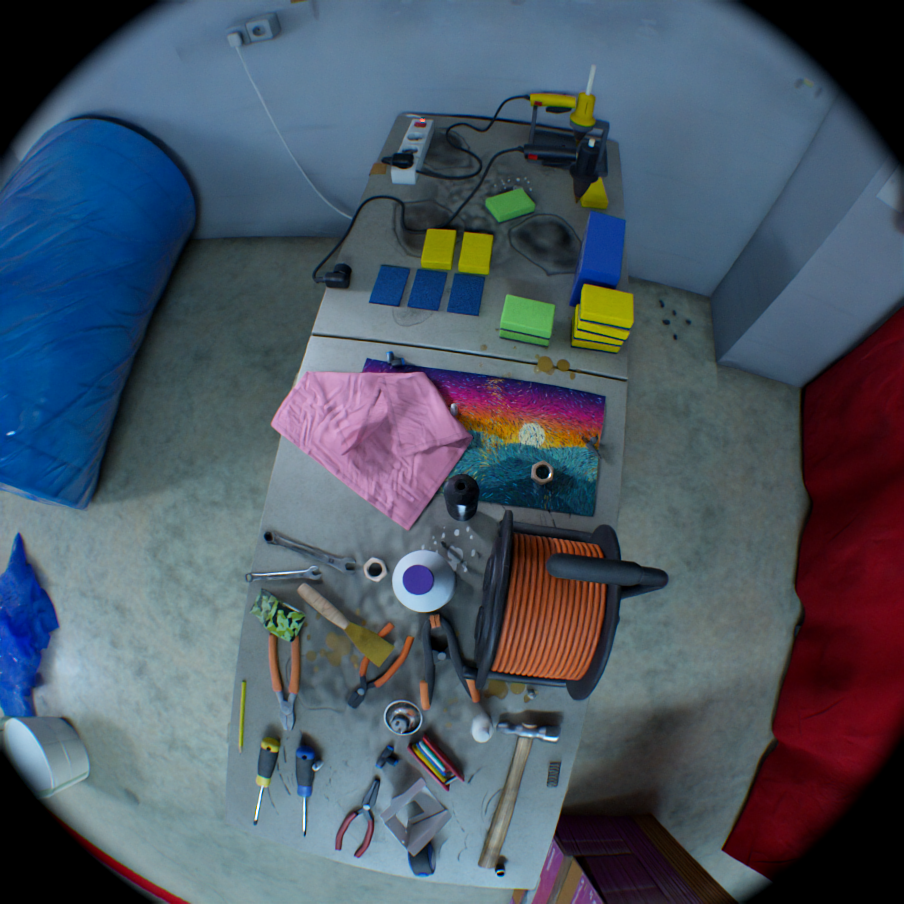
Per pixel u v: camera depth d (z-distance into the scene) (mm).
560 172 1014
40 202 921
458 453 831
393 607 768
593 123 900
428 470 825
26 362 952
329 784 681
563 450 828
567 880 900
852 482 1176
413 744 688
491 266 936
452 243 926
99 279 1149
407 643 741
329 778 684
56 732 1172
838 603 1090
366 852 638
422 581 544
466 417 848
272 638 744
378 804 670
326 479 828
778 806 967
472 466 825
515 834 645
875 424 1058
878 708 708
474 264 910
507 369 873
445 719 714
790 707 1157
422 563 589
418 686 731
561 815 1237
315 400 866
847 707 848
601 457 824
